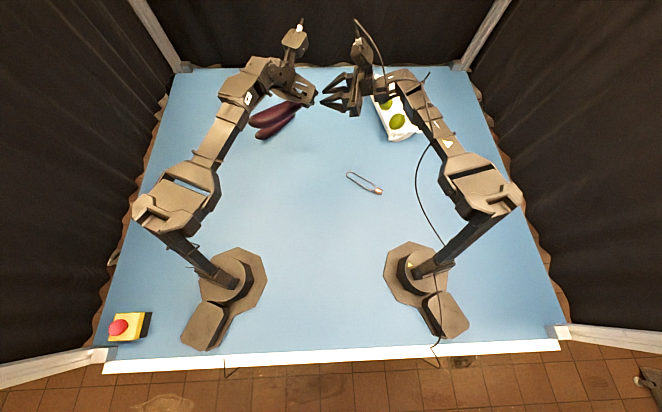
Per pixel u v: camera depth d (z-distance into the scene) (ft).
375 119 3.276
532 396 4.380
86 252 2.196
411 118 1.727
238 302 2.278
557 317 2.313
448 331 2.085
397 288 2.360
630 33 1.815
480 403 4.322
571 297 2.338
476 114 3.354
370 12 3.069
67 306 1.965
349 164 2.971
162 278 2.380
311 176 2.890
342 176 2.900
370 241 2.579
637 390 4.452
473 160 1.372
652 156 1.702
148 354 2.118
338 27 3.224
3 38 1.632
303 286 2.378
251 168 2.917
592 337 1.982
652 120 1.718
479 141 3.162
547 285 2.433
